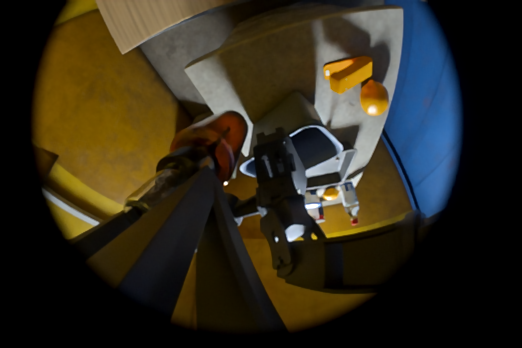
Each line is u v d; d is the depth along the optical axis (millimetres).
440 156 454
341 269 63
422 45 468
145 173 938
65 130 463
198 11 233
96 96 682
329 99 347
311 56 277
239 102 377
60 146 419
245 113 402
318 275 62
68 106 493
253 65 305
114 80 824
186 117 1551
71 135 495
